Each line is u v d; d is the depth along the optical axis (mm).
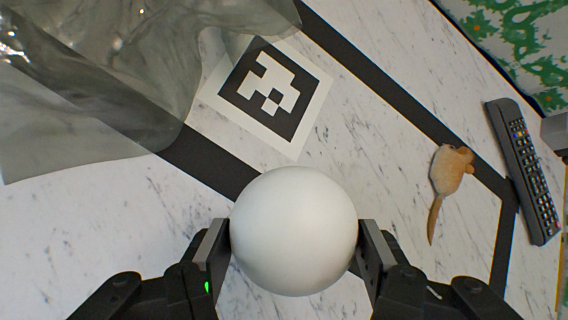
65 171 188
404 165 315
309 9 301
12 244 170
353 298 259
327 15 310
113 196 197
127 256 194
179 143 222
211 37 249
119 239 194
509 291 351
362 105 306
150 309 100
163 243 205
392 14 355
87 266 184
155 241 203
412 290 95
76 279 180
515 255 369
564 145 442
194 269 107
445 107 364
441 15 399
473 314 86
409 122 331
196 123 230
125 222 197
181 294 95
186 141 224
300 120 270
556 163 459
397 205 300
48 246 177
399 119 325
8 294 165
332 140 282
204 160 227
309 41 293
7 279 166
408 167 317
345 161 283
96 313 88
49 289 174
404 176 312
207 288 114
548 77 415
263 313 224
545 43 386
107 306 90
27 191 178
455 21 409
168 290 97
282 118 263
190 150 224
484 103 402
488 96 410
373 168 296
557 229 381
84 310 89
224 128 239
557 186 447
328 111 286
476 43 420
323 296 248
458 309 94
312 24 298
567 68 394
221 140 236
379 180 297
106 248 190
